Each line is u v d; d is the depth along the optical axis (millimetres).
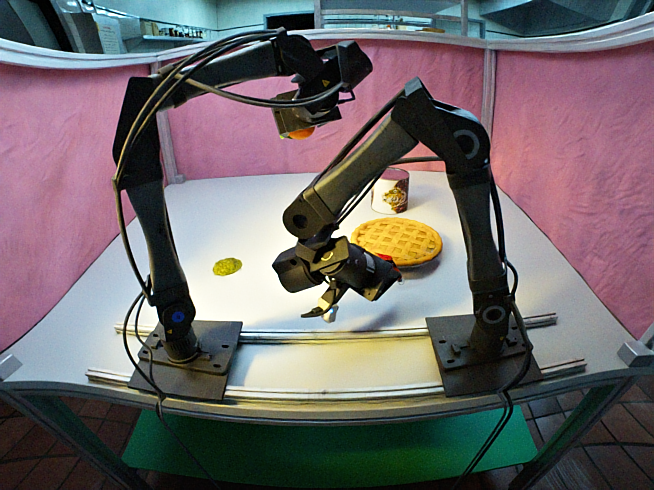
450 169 409
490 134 1326
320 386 551
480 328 528
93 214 895
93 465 752
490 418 1010
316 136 1387
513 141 1146
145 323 675
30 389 554
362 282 582
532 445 885
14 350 576
